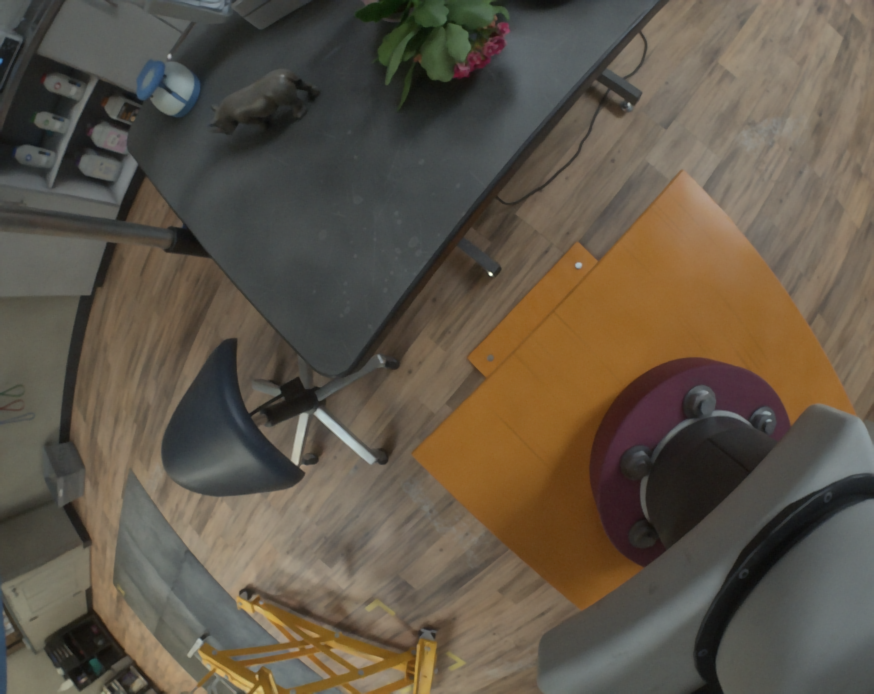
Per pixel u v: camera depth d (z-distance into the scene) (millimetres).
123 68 844
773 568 82
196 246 394
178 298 1344
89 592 2207
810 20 616
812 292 804
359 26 297
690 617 99
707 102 827
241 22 332
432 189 298
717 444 173
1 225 148
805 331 227
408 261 308
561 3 251
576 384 280
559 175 970
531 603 1107
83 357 1646
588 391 278
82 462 1805
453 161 292
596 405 278
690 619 99
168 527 1533
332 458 1219
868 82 580
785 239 815
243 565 1414
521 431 293
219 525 1419
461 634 1183
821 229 770
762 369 241
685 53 816
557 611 1088
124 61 824
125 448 1580
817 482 86
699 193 241
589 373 277
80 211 1098
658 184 905
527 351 286
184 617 1657
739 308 242
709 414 208
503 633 1143
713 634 95
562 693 113
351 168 313
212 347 1311
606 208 950
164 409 1433
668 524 175
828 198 746
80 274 1286
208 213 358
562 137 955
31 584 1324
